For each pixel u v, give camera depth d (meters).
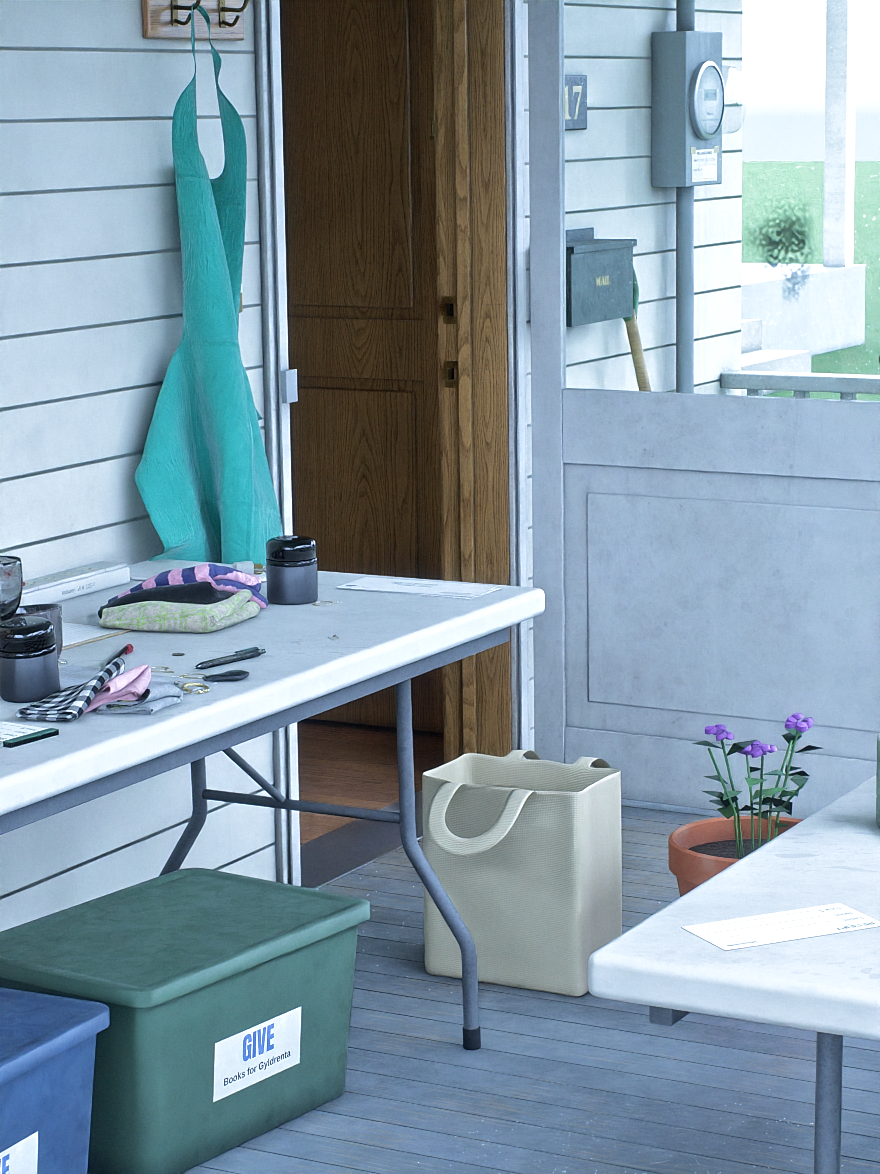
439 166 6.048
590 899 4.776
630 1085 4.343
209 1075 4.027
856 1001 2.442
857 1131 4.139
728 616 5.862
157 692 3.593
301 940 4.137
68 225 4.624
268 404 5.188
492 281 6.031
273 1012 4.130
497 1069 4.423
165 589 4.204
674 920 2.658
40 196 4.552
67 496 4.674
